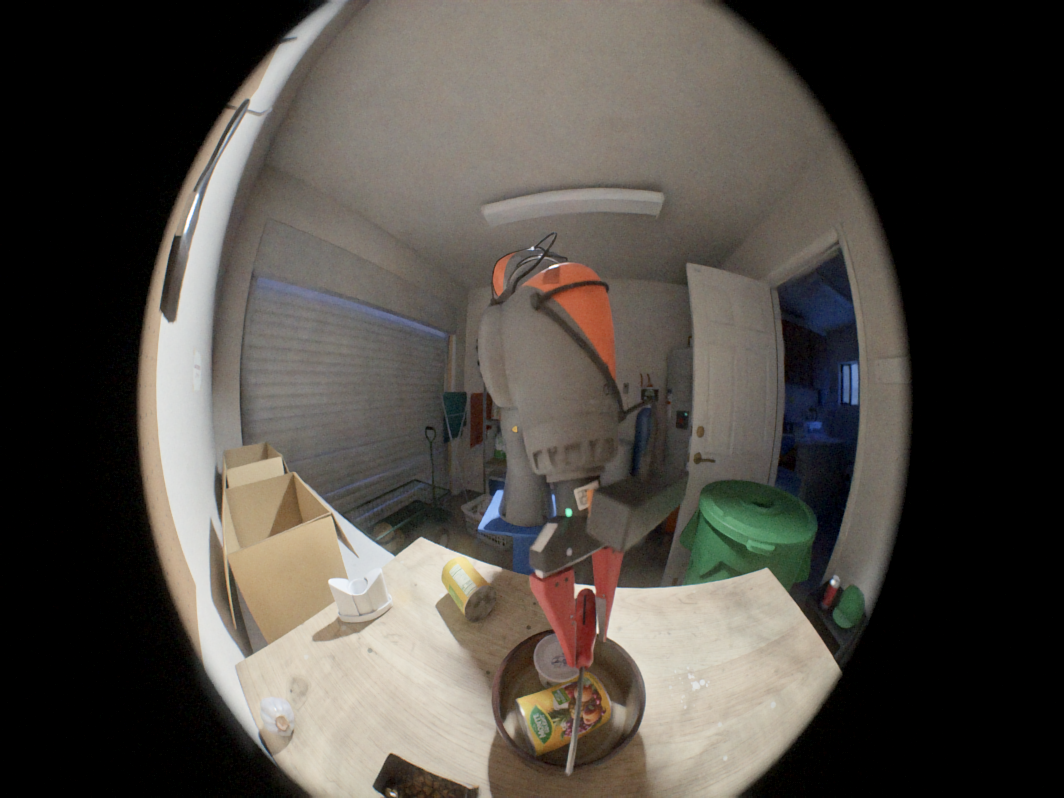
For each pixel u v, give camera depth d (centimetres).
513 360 20.6
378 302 153.0
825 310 83.8
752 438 96.1
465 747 10.9
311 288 95.4
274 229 51.8
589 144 80.5
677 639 23.9
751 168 43.4
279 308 78.3
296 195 57.7
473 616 32.8
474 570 38.8
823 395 119.4
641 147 72.6
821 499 84.3
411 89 41.7
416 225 148.3
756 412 94.6
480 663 24.7
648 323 228.9
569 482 19.8
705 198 86.3
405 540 138.6
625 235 156.6
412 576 41.5
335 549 35.7
